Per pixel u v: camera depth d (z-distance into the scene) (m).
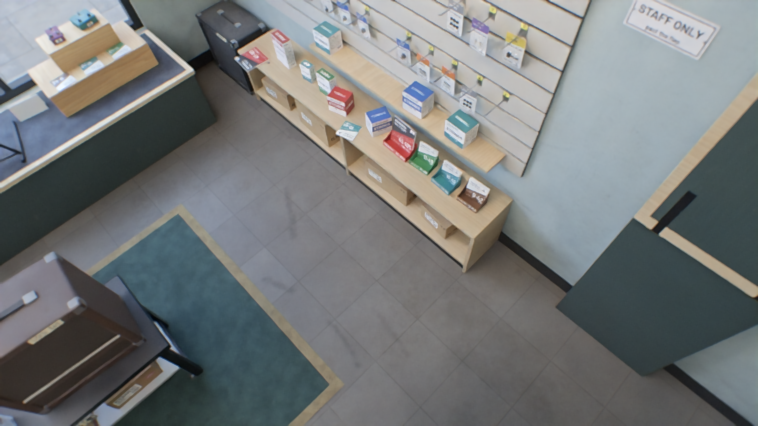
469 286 2.431
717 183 1.235
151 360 1.801
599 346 2.247
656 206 1.424
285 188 2.796
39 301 1.459
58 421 1.690
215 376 2.242
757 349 1.668
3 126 2.531
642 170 1.539
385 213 2.679
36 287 1.485
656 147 1.443
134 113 2.617
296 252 2.573
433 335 2.307
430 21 1.814
